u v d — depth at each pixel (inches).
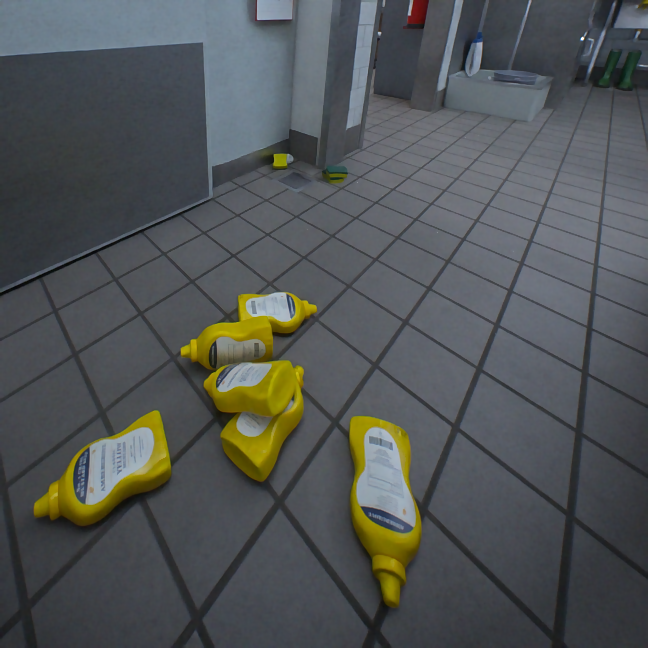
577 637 15.76
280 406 21.27
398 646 15.52
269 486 20.79
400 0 108.11
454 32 96.79
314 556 18.08
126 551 18.22
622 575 17.51
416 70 100.33
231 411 22.62
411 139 78.02
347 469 21.53
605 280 36.90
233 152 57.41
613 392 25.97
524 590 17.04
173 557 18.03
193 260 39.65
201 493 20.43
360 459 20.50
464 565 17.80
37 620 16.15
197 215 48.45
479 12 107.82
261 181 58.31
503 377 27.02
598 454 22.32
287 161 64.71
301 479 21.07
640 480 21.08
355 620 16.18
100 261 39.51
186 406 24.95
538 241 43.19
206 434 23.29
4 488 20.66
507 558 18.04
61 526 19.10
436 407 24.94
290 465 21.72
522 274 37.71
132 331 30.80
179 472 21.36
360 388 26.24
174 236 43.89
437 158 67.84
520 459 22.05
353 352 28.96
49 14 30.83
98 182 38.29
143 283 36.25
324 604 16.61
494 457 22.19
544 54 102.53
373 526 17.73
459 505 19.98
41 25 30.63
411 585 17.17
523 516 19.55
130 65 37.31
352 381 26.68
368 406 24.99
